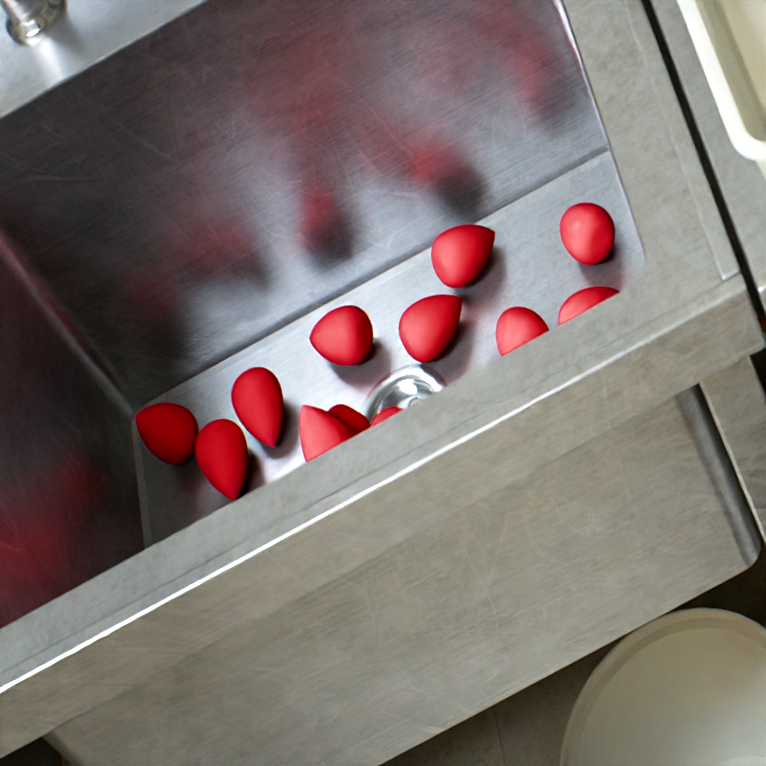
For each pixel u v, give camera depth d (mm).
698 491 1267
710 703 1884
